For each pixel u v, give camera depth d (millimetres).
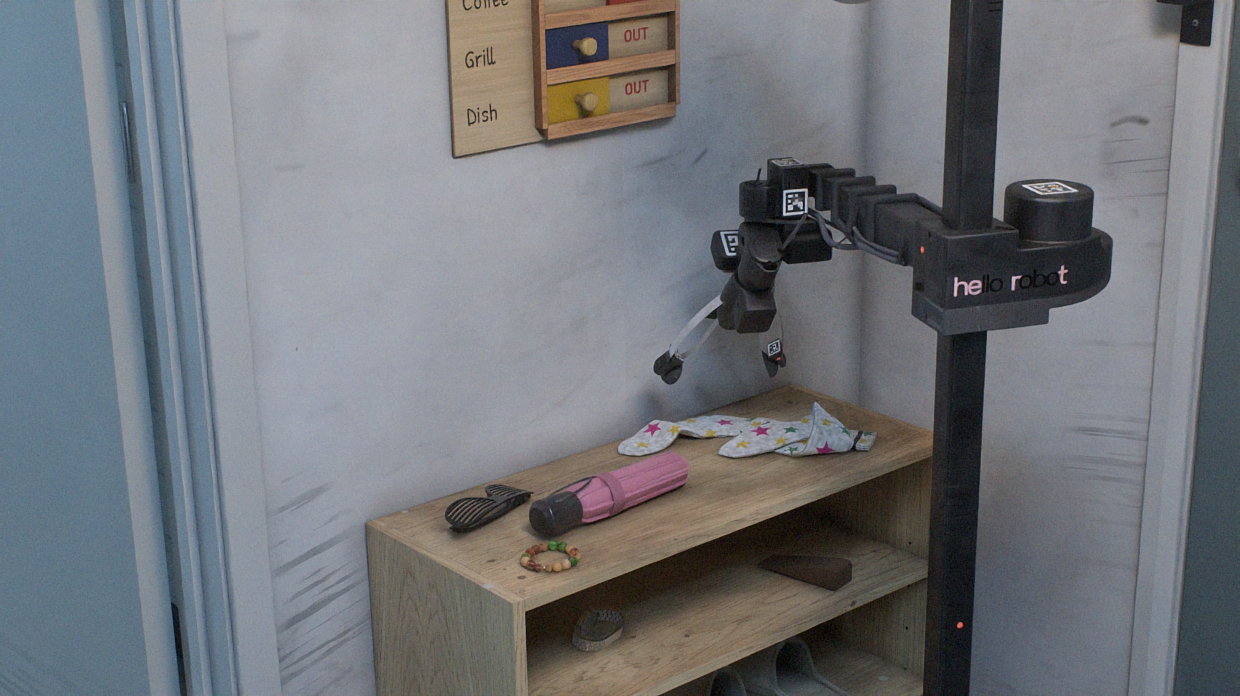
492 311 2268
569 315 2351
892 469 2380
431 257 2189
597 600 2405
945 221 1759
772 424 2440
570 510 2151
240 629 2121
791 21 2485
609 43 2278
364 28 2056
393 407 2205
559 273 2324
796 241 2137
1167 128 2254
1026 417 2523
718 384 2558
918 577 2481
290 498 2139
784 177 2138
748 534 2593
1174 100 2238
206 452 2060
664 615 2362
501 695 2065
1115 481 2432
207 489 2080
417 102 2125
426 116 2137
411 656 2201
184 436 2084
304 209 2060
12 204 2176
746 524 2222
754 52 2454
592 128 2272
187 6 1898
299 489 2144
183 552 2138
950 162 1735
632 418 2466
